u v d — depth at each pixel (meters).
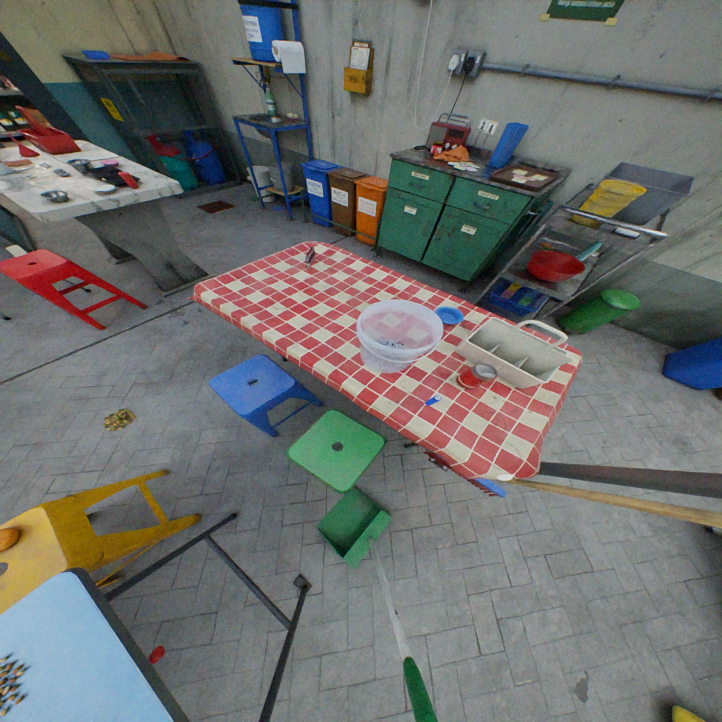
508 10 1.065
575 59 1.065
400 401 0.585
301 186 2.560
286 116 1.951
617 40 0.979
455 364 0.668
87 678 0.320
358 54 1.452
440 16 1.182
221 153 2.870
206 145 2.563
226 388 0.867
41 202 1.021
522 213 1.313
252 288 0.804
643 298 1.614
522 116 1.285
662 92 1.011
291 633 0.655
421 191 1.512
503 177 1.300
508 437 0.548
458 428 0.556
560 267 1.382
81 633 0.342
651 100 1.039
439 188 1.439
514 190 1.237
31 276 1.159
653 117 1.068
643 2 0.895
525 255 1.480
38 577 0.555
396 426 0.577
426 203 1.554
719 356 1.347
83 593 0.366
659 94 1.018
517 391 0.627
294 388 0.902
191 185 2.688
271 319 0.723
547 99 1.195
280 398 0.885
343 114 1.776
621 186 0.953
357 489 1.063
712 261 1.305
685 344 1.685
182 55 2.147
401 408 0.570
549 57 1.099
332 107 1.782
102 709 0.307
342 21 1.393
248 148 2.565
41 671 0.321
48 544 0.589
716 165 1.073
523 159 1.396
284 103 1.963
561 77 1.113
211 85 2.219
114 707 0.308
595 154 1.245
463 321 0.773
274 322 0.716
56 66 1.835
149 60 1.897
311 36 1.527
